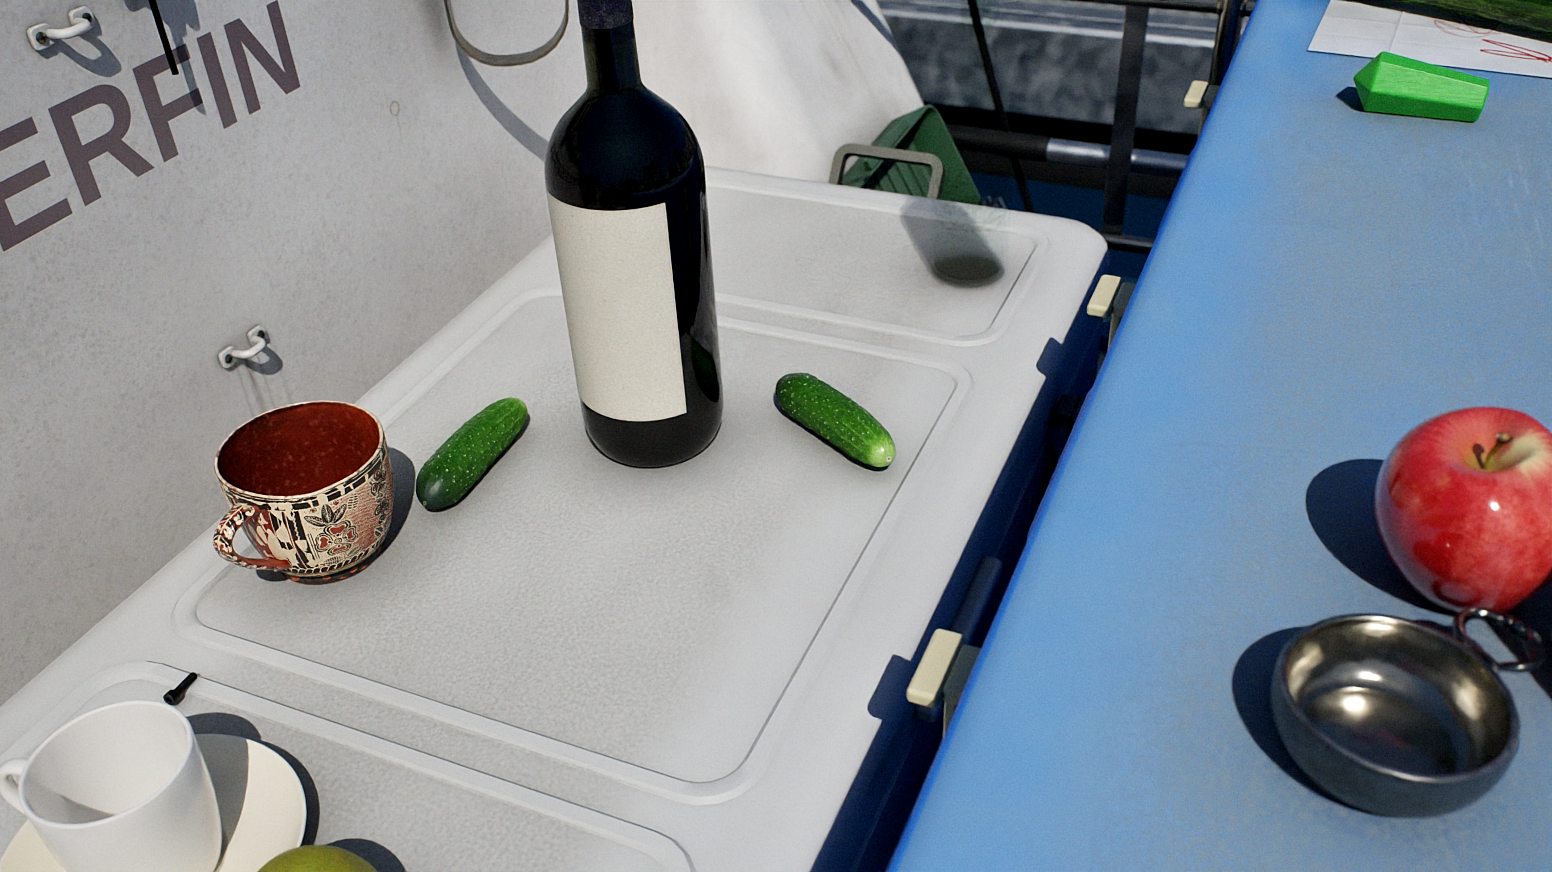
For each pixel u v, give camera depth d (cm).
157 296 94.3
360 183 111.6
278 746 74.0
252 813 69.0
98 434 92.1
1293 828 47.7
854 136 151.7
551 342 106.9
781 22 144.4
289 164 103.6
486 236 129.9
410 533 88.4
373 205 113.7
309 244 107.4
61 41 83.3
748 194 126.9
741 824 68.4
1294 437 66.1
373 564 86.0
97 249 88.9
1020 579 59.1
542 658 78.5
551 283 114.7
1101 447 66.2
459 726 74.4
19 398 85.8
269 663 79.0
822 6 152.2
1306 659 52.0
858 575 82.7
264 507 78.7
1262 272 79.2
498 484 92.2
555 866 66.8
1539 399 67.8
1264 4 116.7
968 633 85.7
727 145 143.9
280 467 87.0
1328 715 51.1
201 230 96.8
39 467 88.2
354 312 114.2
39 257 85.0
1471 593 52.8
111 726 65.6
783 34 144.2
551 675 77.4
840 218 122.1
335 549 81.7
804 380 94.8
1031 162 304.9
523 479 92.6
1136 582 58.3
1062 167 302.5
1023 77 289.1
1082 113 288.3
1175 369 71.4
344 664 78.8
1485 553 51.4
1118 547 60.1
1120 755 50.6
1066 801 49.0
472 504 90.6
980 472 91.5
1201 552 59.6
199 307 98.1
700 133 144.6
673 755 72.2
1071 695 53.2
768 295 111.4
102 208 88.6
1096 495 63.2
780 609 81.0
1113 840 47.6
